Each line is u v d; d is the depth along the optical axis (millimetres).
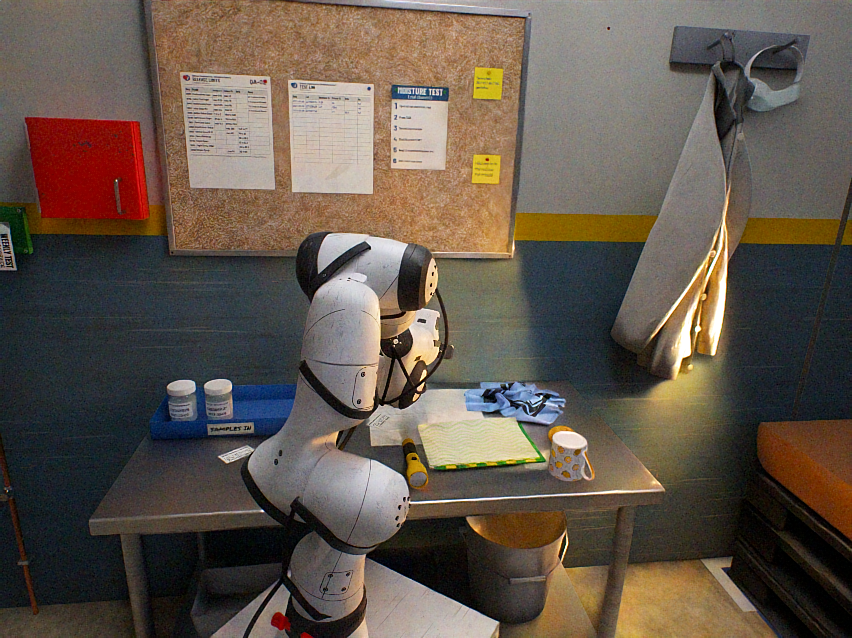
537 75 1525
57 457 1668
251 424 1397
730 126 1467
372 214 1560
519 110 1525
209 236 1519
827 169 1722
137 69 1394
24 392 1597
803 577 1817
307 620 832
